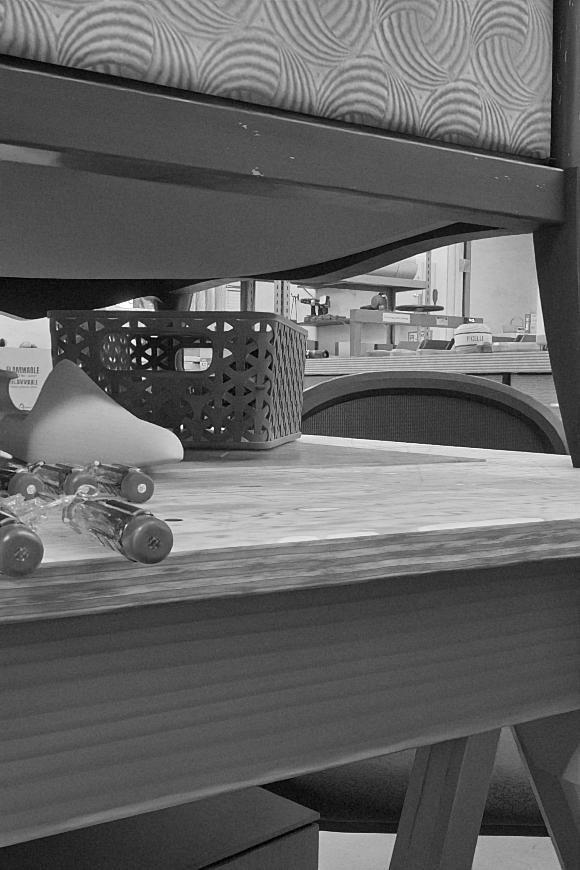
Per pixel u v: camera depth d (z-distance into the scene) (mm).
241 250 887
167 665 378
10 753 346
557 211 716
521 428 1389
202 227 770
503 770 1001
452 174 663
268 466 668
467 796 597
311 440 1076
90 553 314
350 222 782
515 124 703
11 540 270
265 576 347
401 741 444
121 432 579
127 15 543
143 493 451
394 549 378
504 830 1006
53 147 521
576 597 503
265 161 587
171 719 380
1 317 8966
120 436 577
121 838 715
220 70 575
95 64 535
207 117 566
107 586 314
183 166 560
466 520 412
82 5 530
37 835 353
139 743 373
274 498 485
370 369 2292
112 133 537
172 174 573
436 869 582
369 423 1415
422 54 655
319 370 2462
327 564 361
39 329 9163
